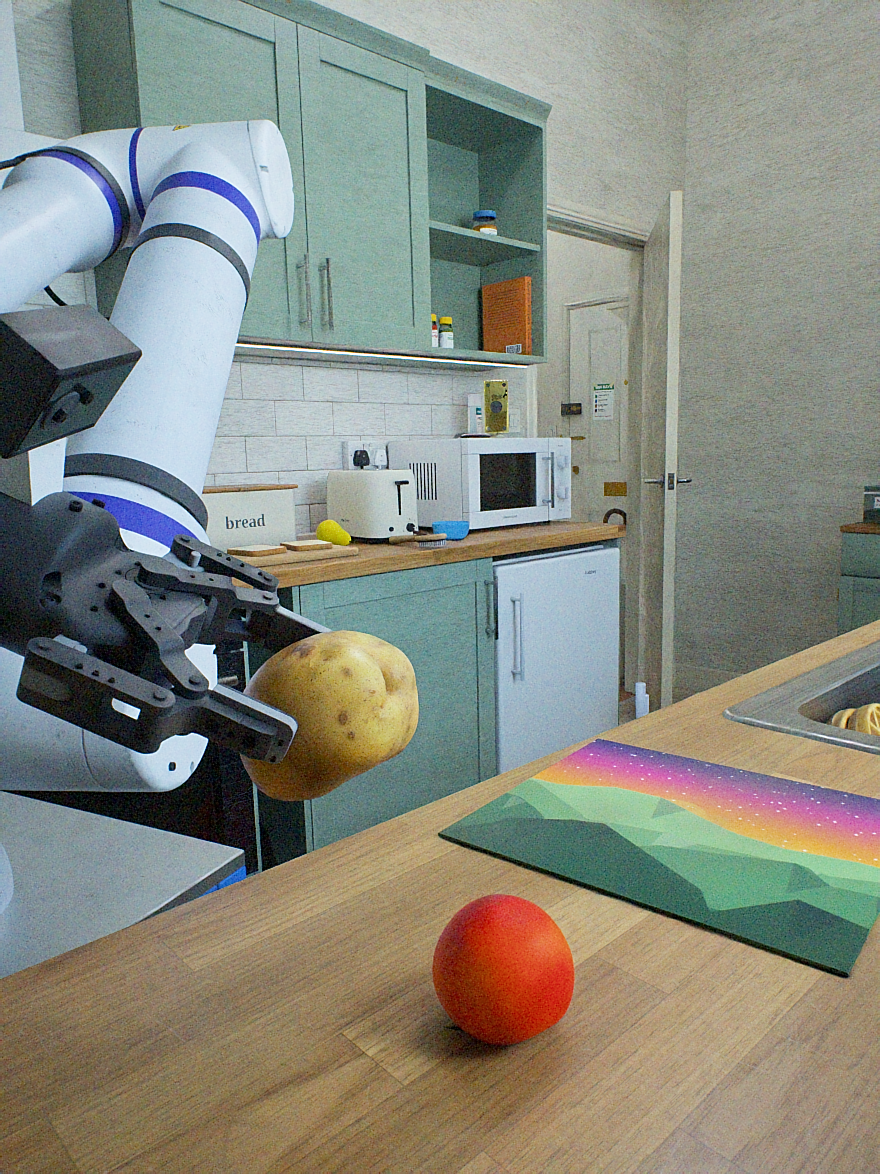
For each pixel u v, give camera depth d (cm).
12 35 163.2
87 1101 30.1
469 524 221.9
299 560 181.5
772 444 347.9
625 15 322.0
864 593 298.7
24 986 36.8
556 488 257.2
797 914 40.4
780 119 328.5
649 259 332.1
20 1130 28.9
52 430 33.6
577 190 313.3
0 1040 33.4
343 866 46.8
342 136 204.1
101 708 31.7
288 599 176.6
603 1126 28.4
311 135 197.3
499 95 238.8
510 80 283.8
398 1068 31.3
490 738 222.9
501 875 45.4
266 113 189.7
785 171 329.6
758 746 63.8
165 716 31.6
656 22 335.8
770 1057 31.4
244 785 169.4
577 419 512.3
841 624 305.8
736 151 343.0
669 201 277.9
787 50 323.2
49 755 55.4
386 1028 33.5
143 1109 29.7
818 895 42.0
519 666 225.4
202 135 87.5
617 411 489.3
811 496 338.8
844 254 317.6
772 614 357.6
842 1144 27.4
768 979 36.0
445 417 278.1
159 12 170.4
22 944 63.4
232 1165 27.2
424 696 205.7
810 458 337.1
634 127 333.0
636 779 57.3
